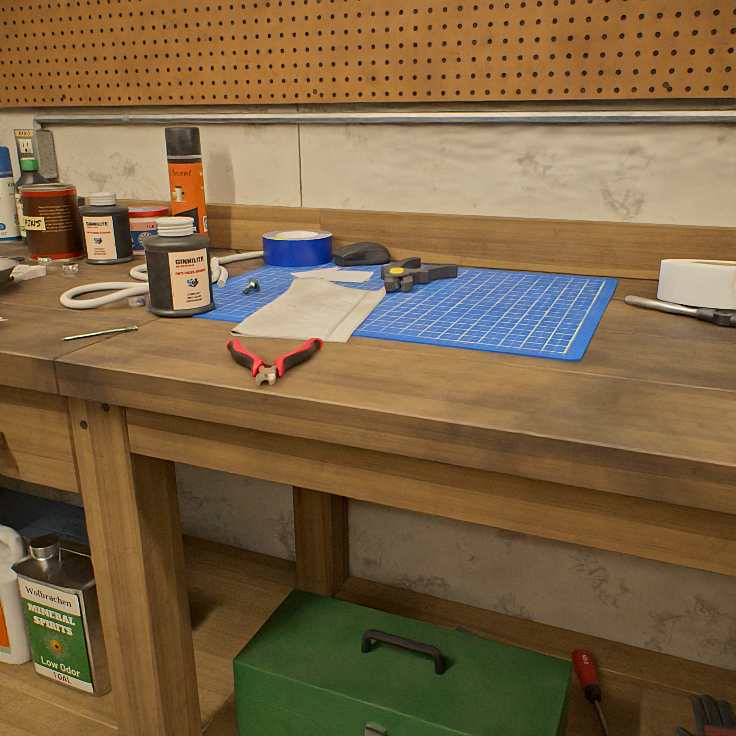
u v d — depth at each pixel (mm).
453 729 988
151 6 1401
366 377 773
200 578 1648
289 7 1297
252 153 1441
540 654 1123
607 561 1410
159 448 890
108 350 867
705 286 964
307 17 1290
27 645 1387
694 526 660
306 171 1407
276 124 1402
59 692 1325
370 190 1368
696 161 1144
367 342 890
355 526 1622
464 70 1214
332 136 1365
